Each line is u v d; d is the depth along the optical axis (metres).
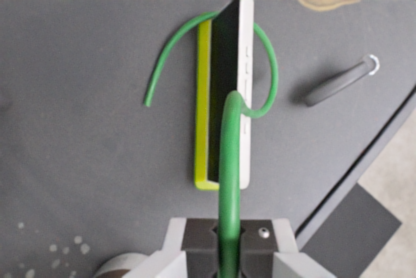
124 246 0.322
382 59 0.341
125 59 0.329
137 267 0.078
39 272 0.317
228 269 0.094
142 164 0.325
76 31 0.327
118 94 0.327
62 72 0.325
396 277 1.244
